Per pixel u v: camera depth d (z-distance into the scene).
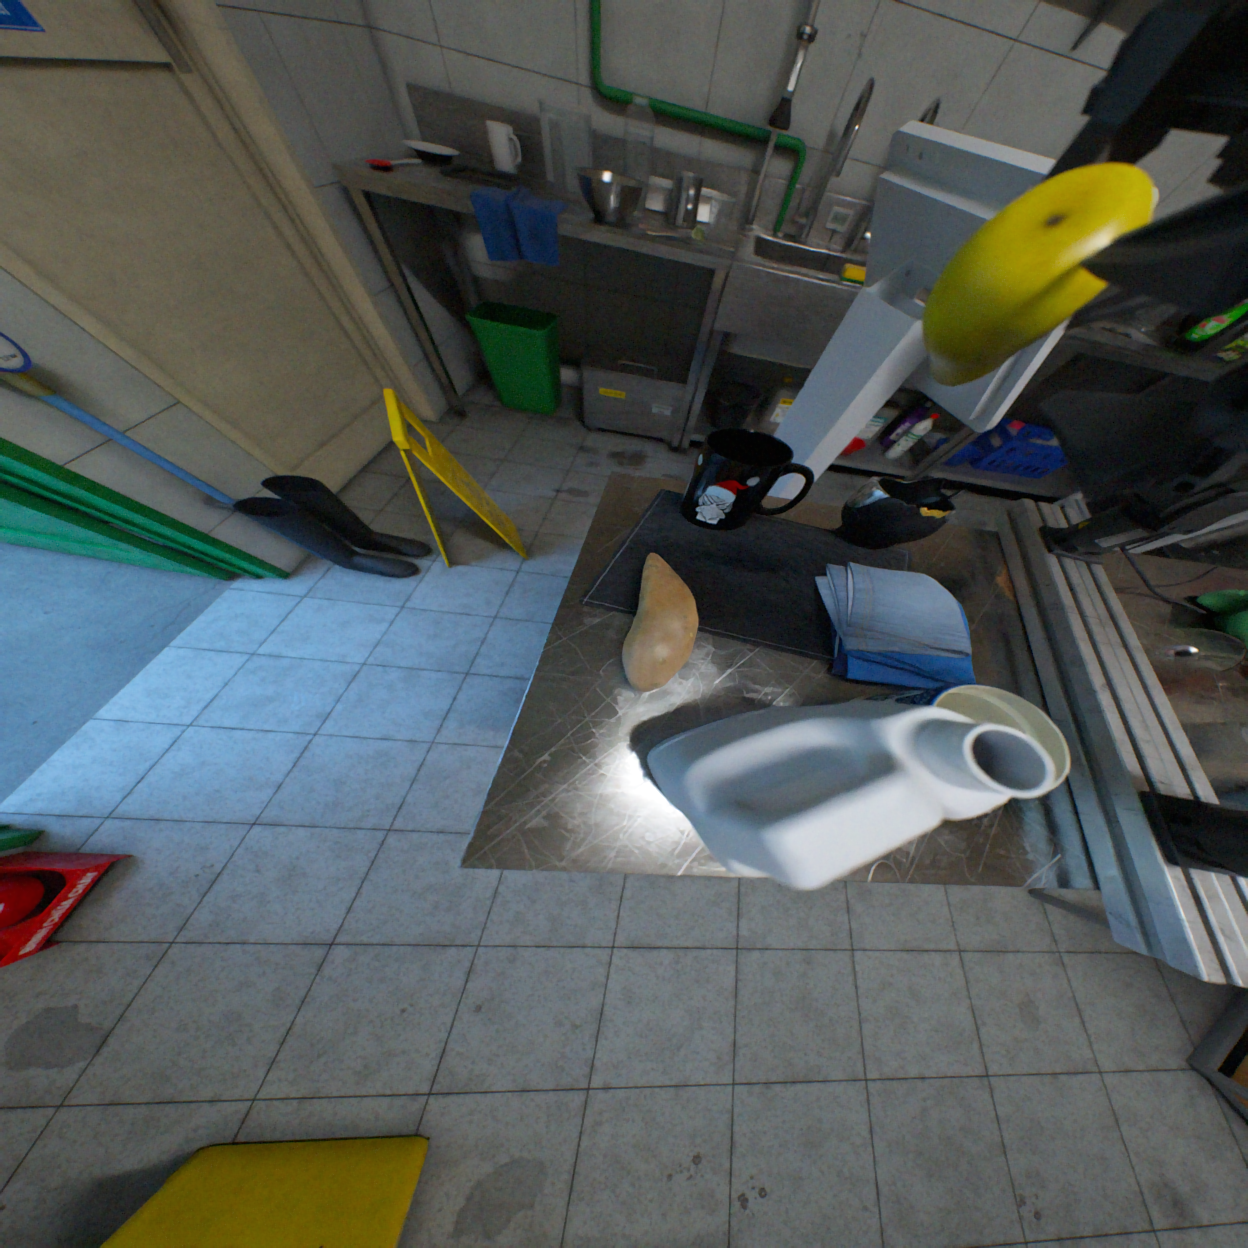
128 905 0.684
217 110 0.768
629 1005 0.716
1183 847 0.232
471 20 0.923
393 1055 0.638
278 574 1.058
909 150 0.587
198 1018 0.626
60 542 0.904
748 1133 0.653
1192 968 0.208
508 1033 0.672
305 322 1.053
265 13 0.745
